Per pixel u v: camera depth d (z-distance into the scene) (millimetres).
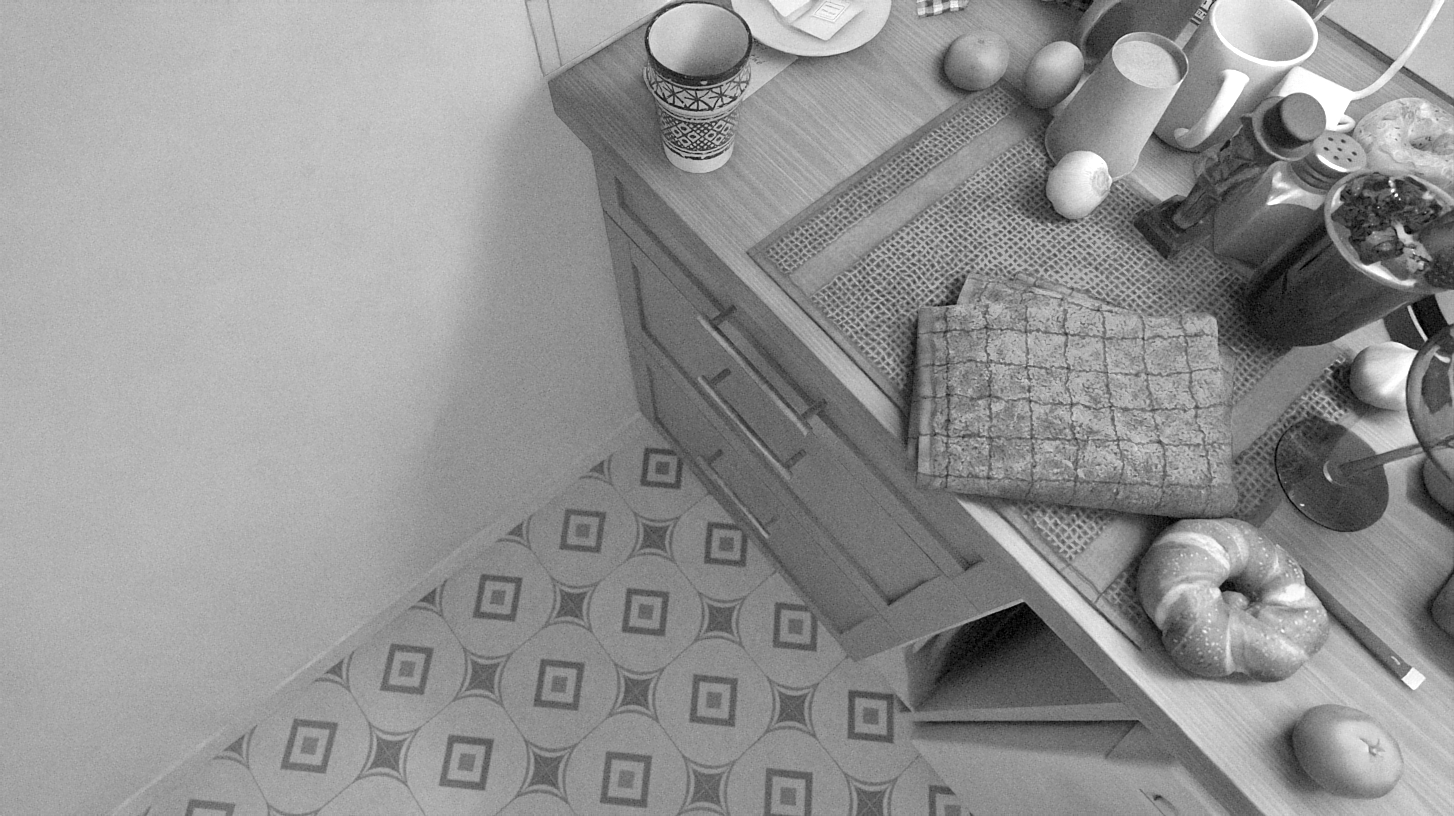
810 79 664
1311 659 482
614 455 1486
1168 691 474
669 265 788
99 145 469
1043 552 504
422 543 1228
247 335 661
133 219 517
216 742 1242
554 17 622
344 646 1305
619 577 1397
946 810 1254
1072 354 524
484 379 980
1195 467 483
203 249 570
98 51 432
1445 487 502
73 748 974
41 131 442
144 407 643
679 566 1404
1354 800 451
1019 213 607
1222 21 595
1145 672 478
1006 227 602
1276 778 456
